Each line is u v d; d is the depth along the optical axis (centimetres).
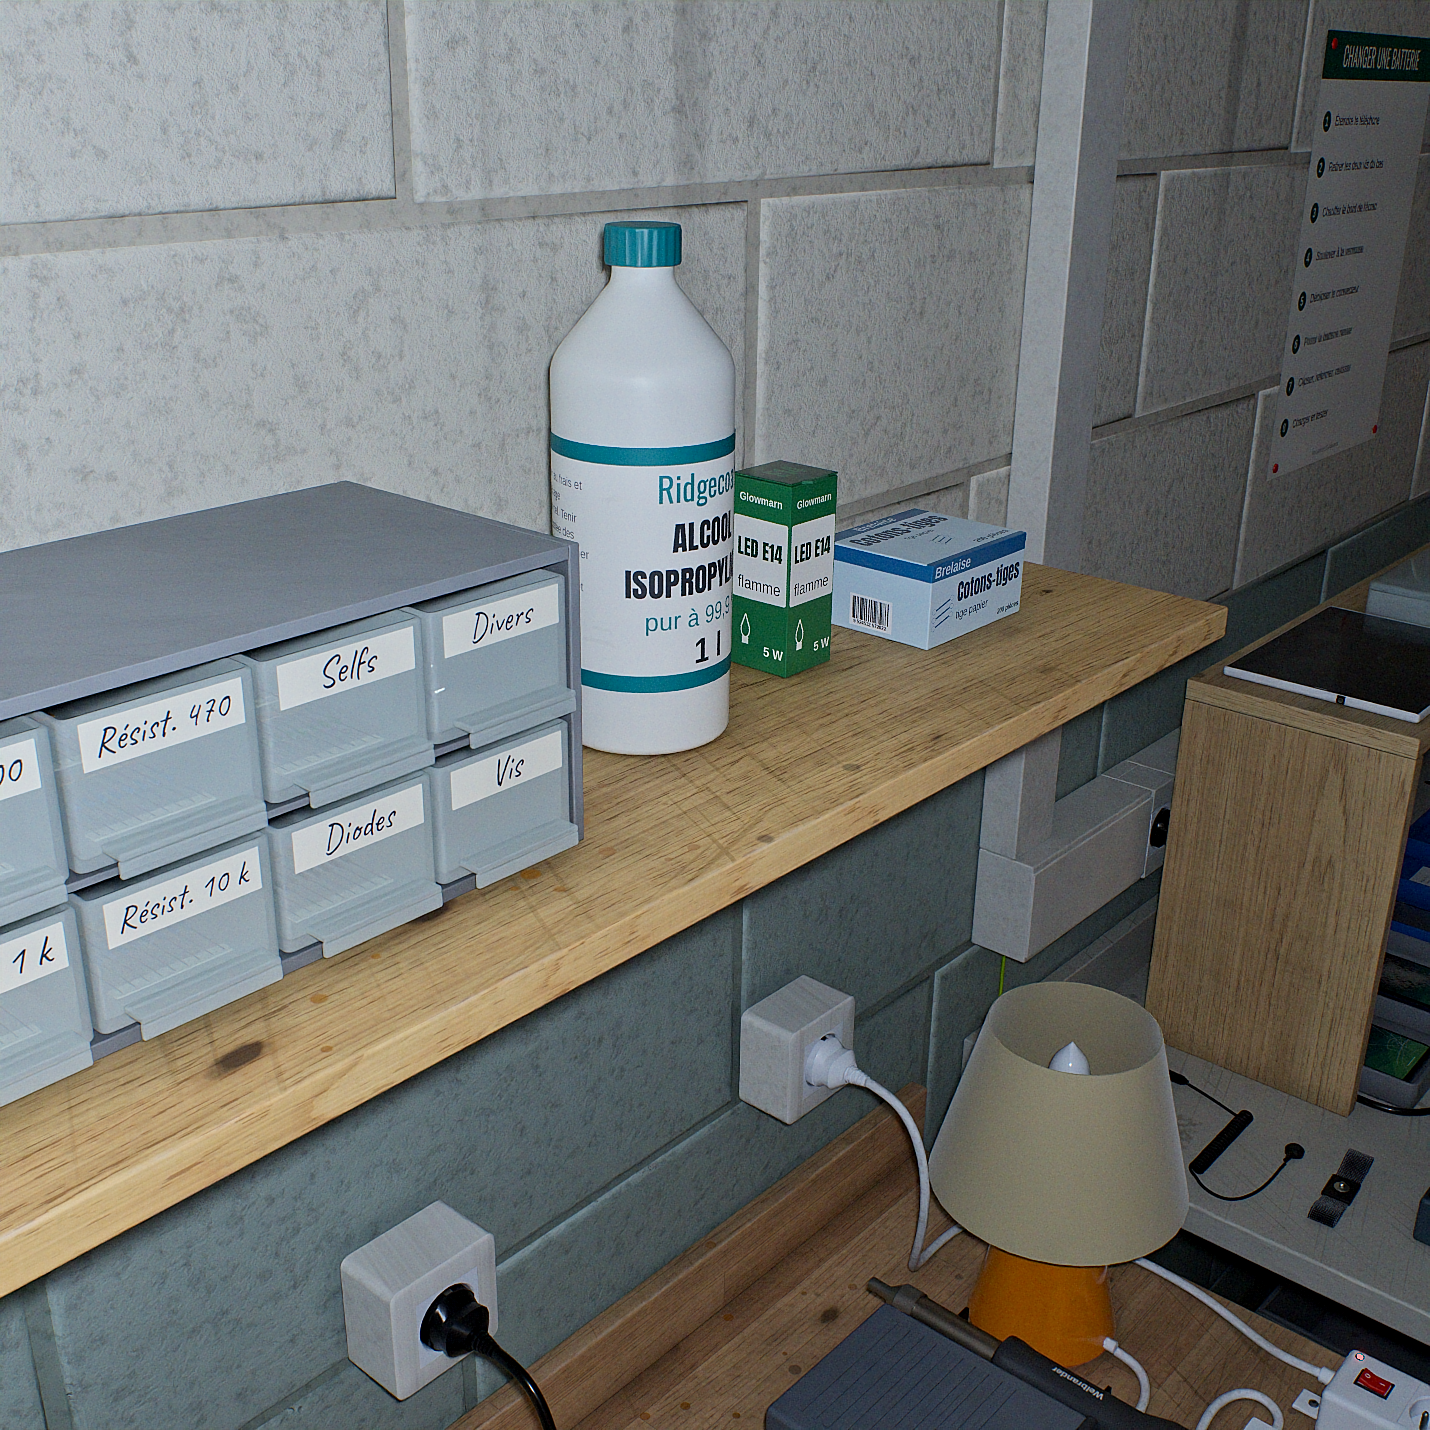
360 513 67.4
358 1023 55.2
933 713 82.6
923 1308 106.2
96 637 52.5
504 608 61.5
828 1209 126.9
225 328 69.9
